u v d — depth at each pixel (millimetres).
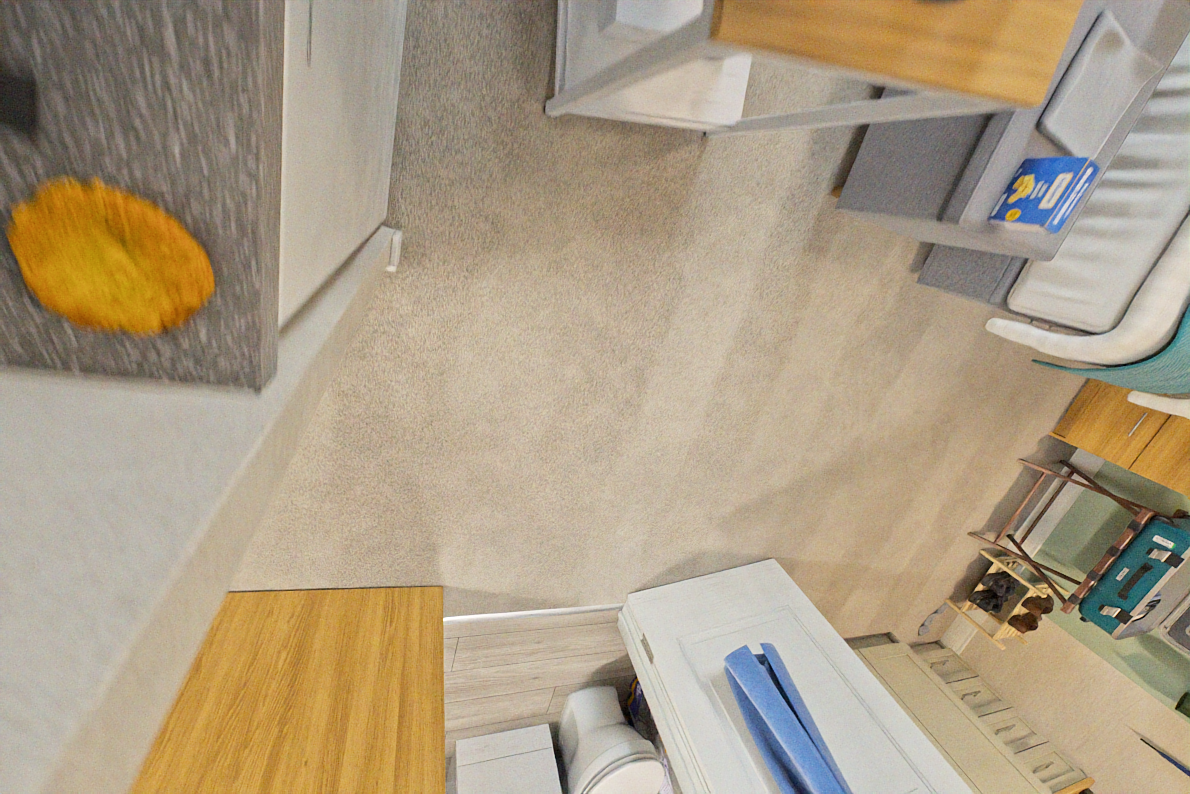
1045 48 516
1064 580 2595
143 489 203
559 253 1214
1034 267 1279
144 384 268
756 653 1667
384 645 1305
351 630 1316
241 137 238
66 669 136
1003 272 1352
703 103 1027
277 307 305
